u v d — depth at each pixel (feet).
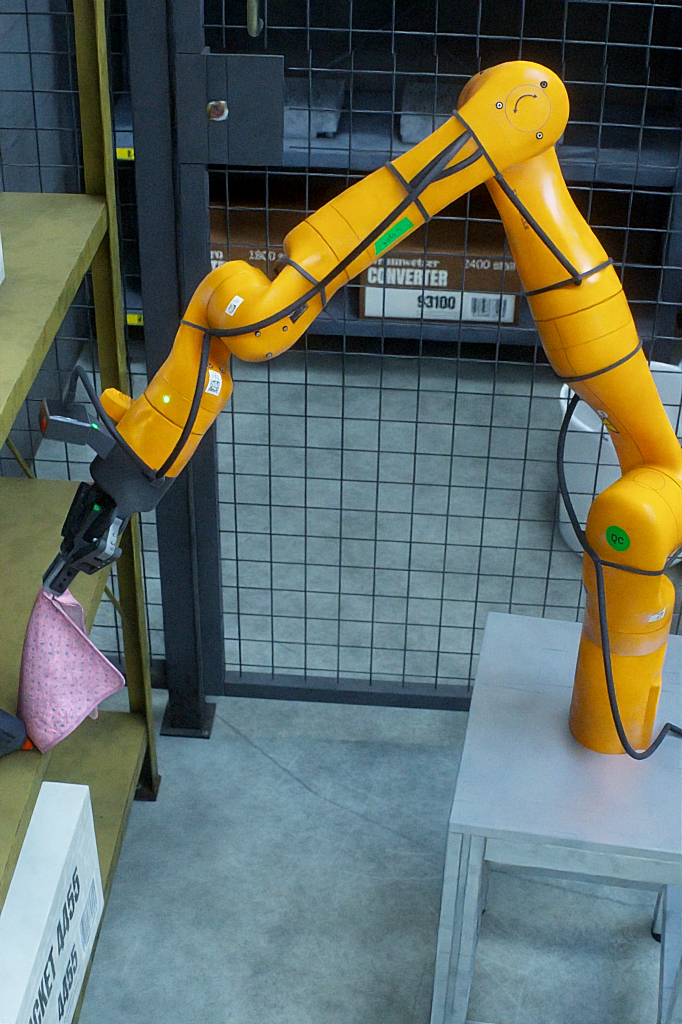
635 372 4.841
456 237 10.624
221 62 5.861
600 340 4.762
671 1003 5.672
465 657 8.523
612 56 10.710
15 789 5.153
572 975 6.749
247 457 10.122
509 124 4.526
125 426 4.717
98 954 6.806
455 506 9.703
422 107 10.161
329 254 4.558
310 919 7.001
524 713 5.641
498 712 5.644
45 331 5.013
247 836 7.416
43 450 10.159
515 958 6.828
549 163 4.832
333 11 10.687
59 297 5.172
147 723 7.346
